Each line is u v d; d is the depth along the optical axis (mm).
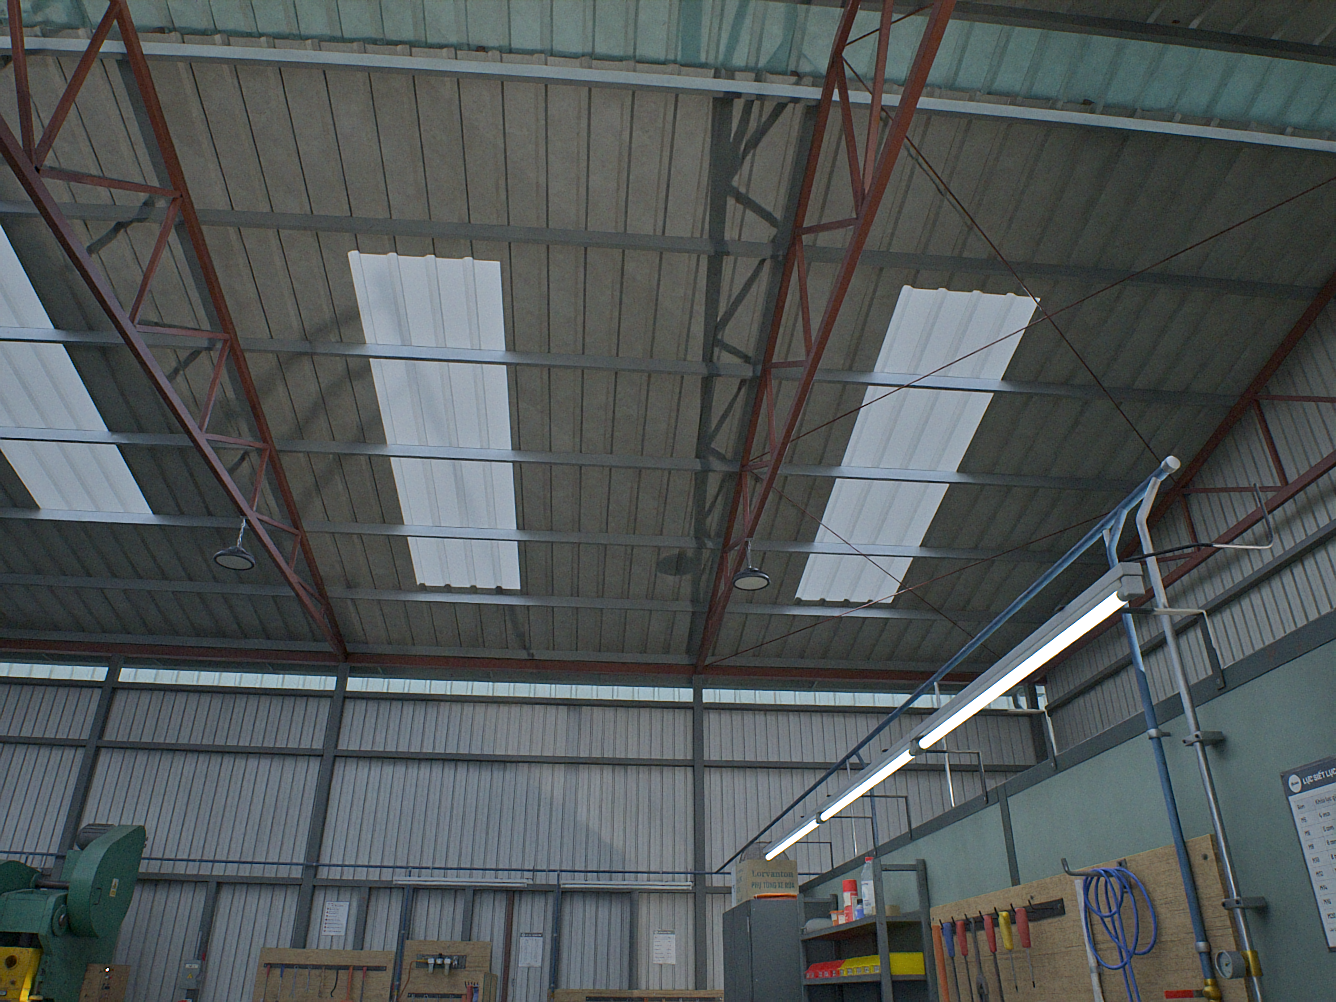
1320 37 4854
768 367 6476
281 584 8969
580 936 8772
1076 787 2410
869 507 8172
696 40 5437
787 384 7004
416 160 5552
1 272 6066
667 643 9981
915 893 3542
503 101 5254
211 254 6004
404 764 9389
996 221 5906
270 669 9929
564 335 6601
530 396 7062
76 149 5394
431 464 7649
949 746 9992
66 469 7620
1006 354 6795
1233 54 5531
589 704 9785
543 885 8867
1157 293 6364
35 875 7519
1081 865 2361
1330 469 6130
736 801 9513
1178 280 6214
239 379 6871
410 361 6806
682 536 8507
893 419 7356
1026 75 5644
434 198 5724
